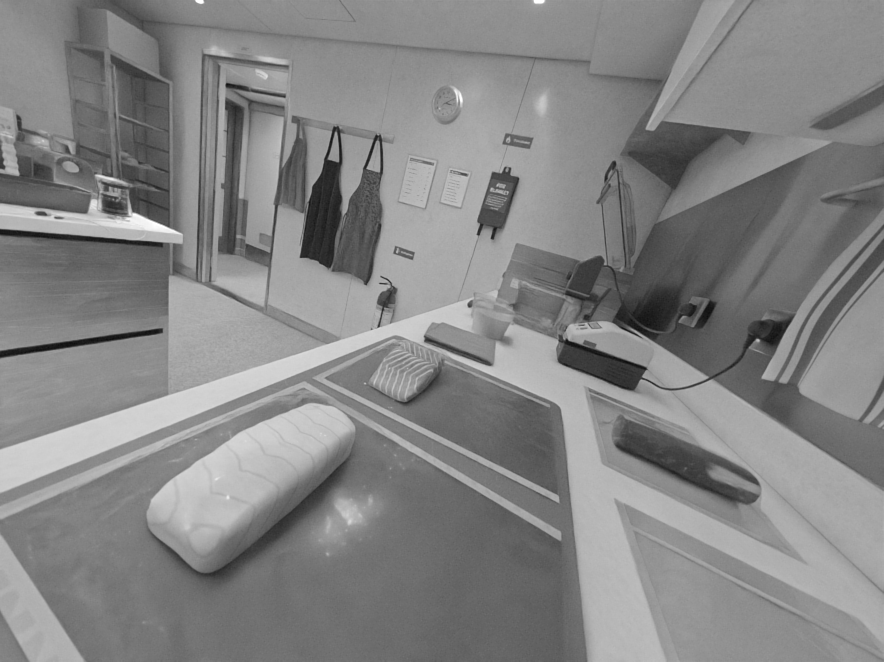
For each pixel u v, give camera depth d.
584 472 0.316
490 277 1.847
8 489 0.146
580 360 0.662
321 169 2.170
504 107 1.645
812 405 0.408
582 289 0.904
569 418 0.429
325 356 0.394
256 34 2.167
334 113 2.047
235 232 4.315
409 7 1.465
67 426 1.052
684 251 1.007
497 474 0.253
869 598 0.265
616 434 0.387
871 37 0.324
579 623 0.162
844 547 0.312
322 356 0.391
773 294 0.553
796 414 0.424
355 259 2.162
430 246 1.960
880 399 0.305
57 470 0.160
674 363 0.767
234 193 4.145
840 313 0.371
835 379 0.339
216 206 2.862
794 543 0.307
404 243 2.027
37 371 0.937
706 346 0.684
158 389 1.280
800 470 0.380
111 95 2.180
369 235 2.064
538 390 0.495
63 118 2.390
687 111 0.521
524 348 0.723
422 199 1.917
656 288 1.118
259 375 0.313
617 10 1.103
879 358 0.310
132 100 2.635
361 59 1.904
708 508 0.320
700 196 1.072
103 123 2.583
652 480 0.340
